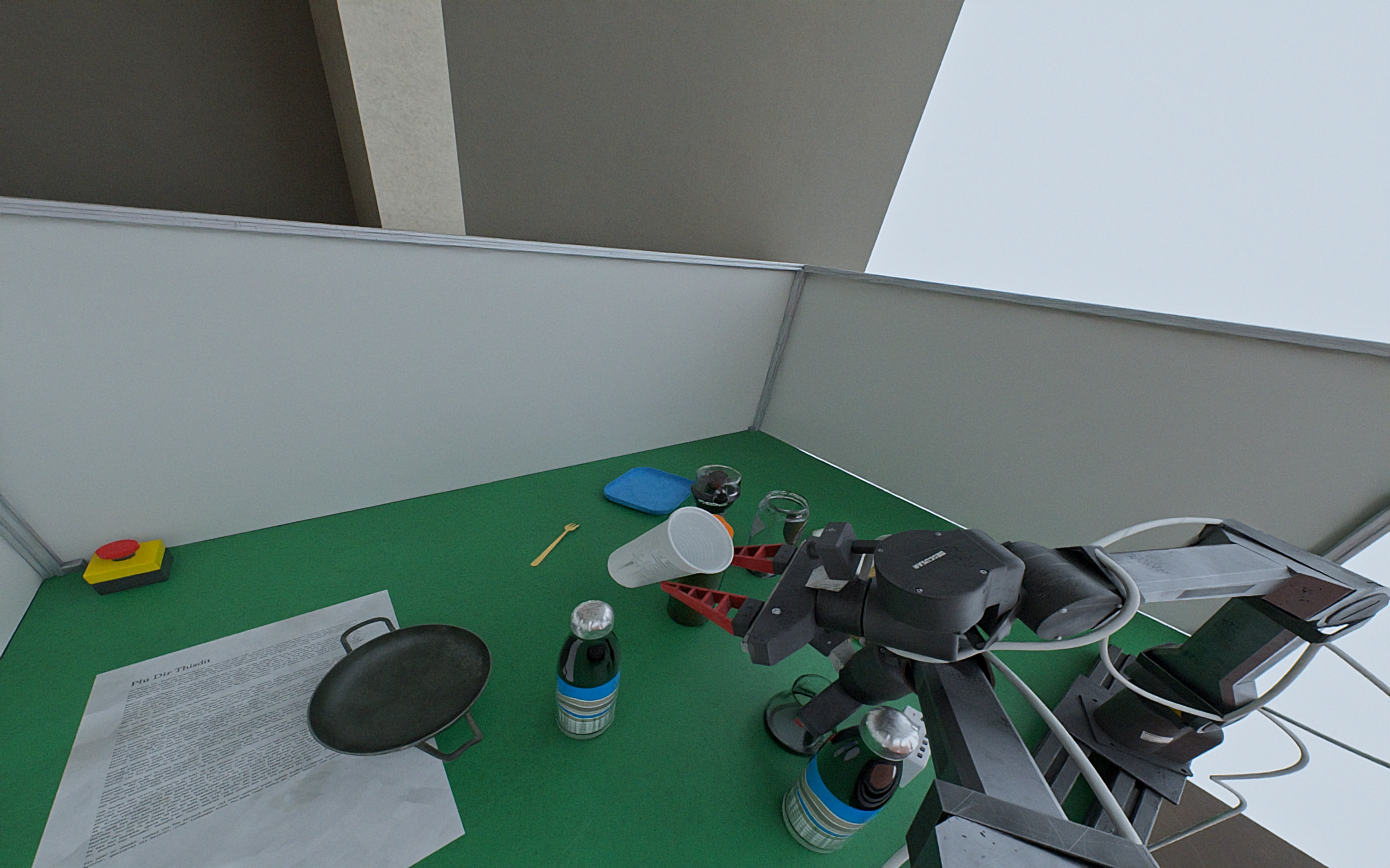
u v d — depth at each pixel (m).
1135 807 0.517
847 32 1.006
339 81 0.686
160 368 0.647
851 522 1.066
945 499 1.112
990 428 0.996
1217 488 0.756
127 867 0.410
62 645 0.596
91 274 0.566
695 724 0.584
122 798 0.455
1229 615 0.459
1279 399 0.684
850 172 1.237
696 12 0.816
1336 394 0.644
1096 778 0.211
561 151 0.813
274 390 0.736
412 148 0.696
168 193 0.727
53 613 0.638
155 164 0.704
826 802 0.416
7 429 0.597
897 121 1.234
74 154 0.658
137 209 0.546
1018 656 0.743
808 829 0.449
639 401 1.191
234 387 0.706
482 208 0.791
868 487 1.237
